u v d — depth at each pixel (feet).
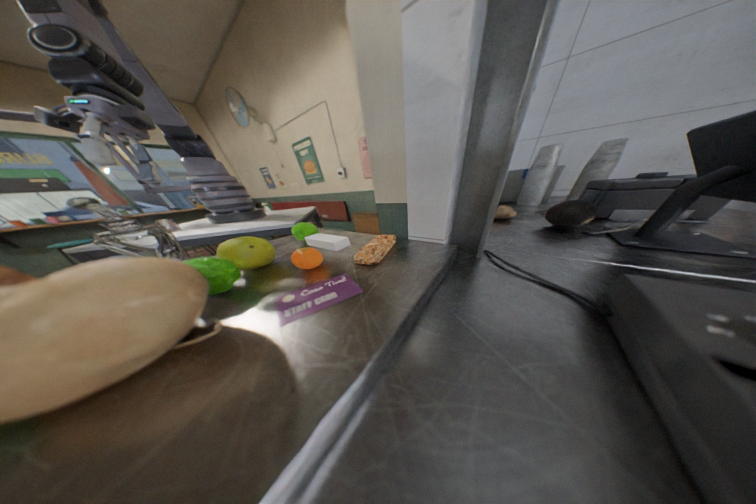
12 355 0.224
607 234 1.125
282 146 6.628
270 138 6.415
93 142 0.622
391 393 0.365
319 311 0.508
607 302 0.512
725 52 1.764
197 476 0.222
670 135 2.178
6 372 0.221
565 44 2.225
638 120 2.241
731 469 0.208
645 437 0.278
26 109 5.782
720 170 0.764
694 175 1.226
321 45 3.843
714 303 0.365
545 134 2.752
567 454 0.268
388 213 1.098
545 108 2.605
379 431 0.310
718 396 0.239
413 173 0.857
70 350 0.247
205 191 1.881
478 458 0.271
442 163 0.758
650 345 0.350
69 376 0.258
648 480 0.240
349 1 0.626
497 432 0.297
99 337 0.262
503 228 1.439
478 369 0.397
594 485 0.240
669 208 0.888
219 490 0.210
